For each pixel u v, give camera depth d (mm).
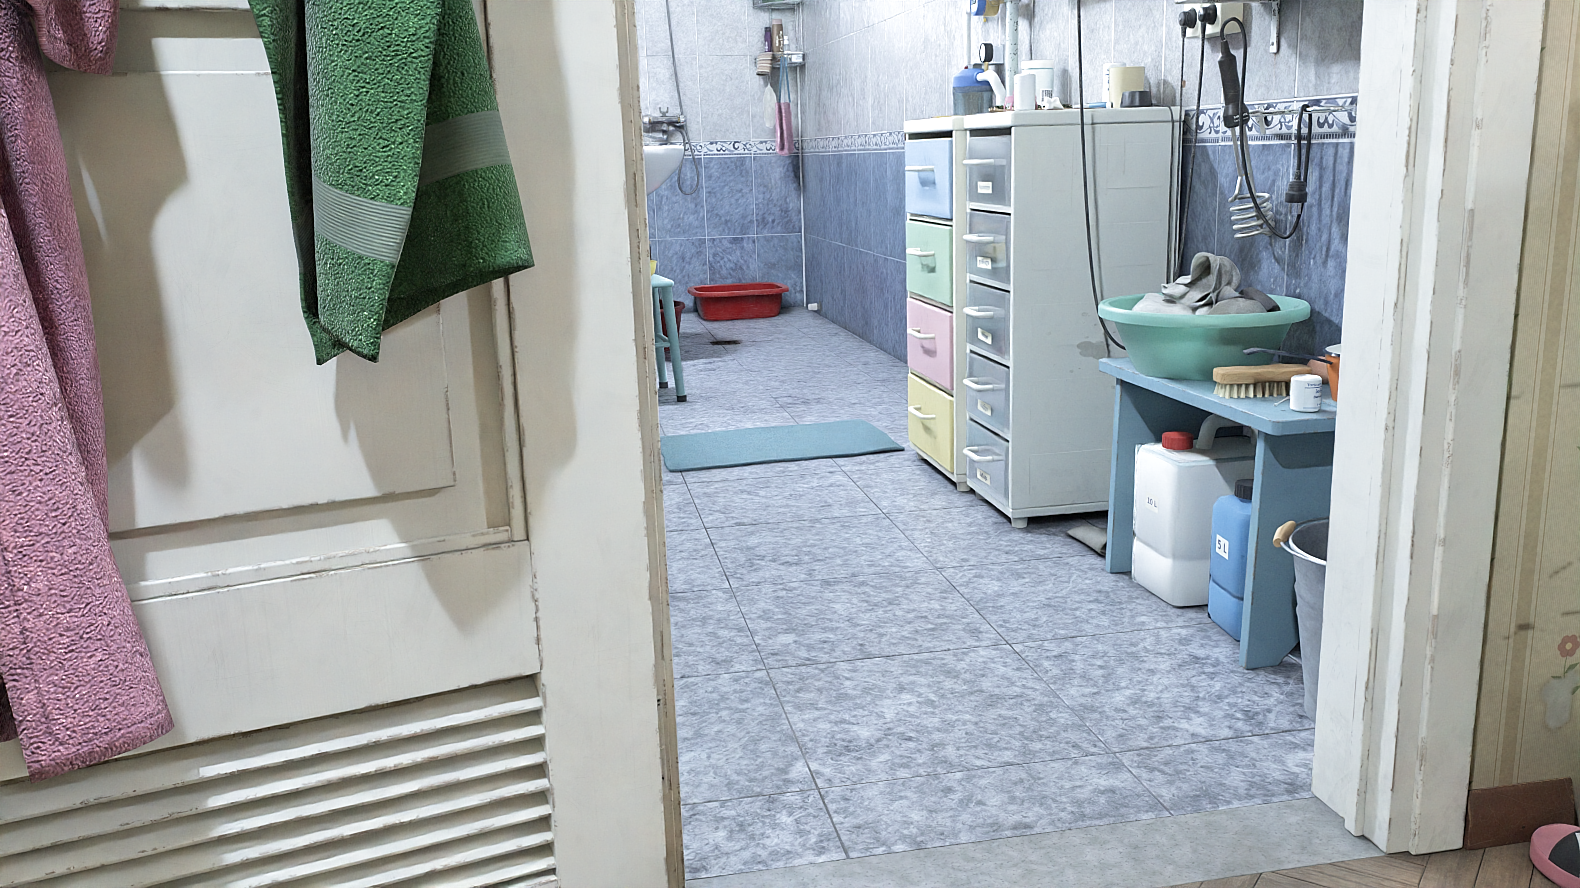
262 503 995
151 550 976
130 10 903
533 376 1066
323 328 938
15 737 909
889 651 2086
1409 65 1301
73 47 832
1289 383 2007
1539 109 1285
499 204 956
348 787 1083
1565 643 1436
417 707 1103
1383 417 1384
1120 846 1489
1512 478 1375
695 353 5317
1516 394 1353
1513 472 1373
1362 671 1455
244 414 977
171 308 941
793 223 6609
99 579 800
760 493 3076
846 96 5481
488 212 953
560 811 1154
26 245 852
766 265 6630
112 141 905
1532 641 1427
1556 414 1368
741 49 6369
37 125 825
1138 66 2667
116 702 807
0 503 755
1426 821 1440
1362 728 1463
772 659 2068
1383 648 1432
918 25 4378
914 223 3167
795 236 6626
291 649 1023
